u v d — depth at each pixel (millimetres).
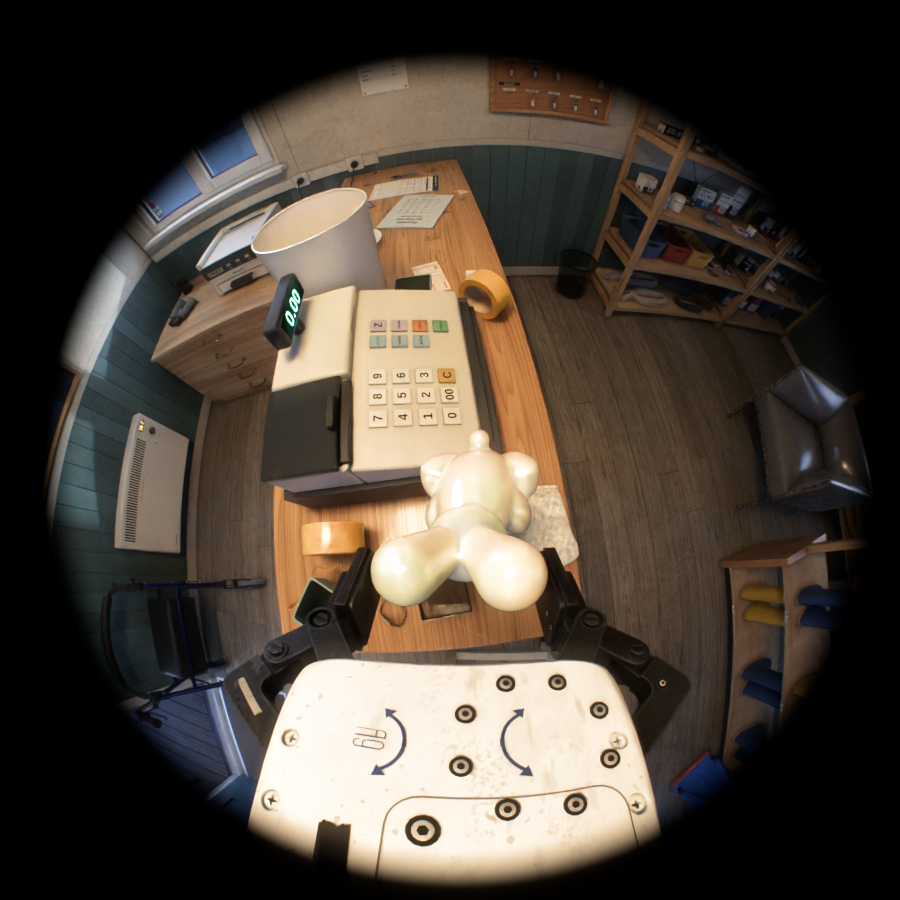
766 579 1136
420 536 137
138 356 1006
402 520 537
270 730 56
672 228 1233
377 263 534
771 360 1669
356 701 60
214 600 1352
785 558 805
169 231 802
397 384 435
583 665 72
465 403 449
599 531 1396
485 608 489
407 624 486
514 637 473
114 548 809
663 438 1511
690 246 1183
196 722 1087
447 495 213
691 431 1516
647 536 1372
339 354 418
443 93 632
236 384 1532
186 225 871
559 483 543
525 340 633
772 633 1029
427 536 139
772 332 1658
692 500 1405
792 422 1005
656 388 1601
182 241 937
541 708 59
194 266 1151
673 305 1658
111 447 857
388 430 411
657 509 1406
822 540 784
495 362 618
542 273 1865
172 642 796
